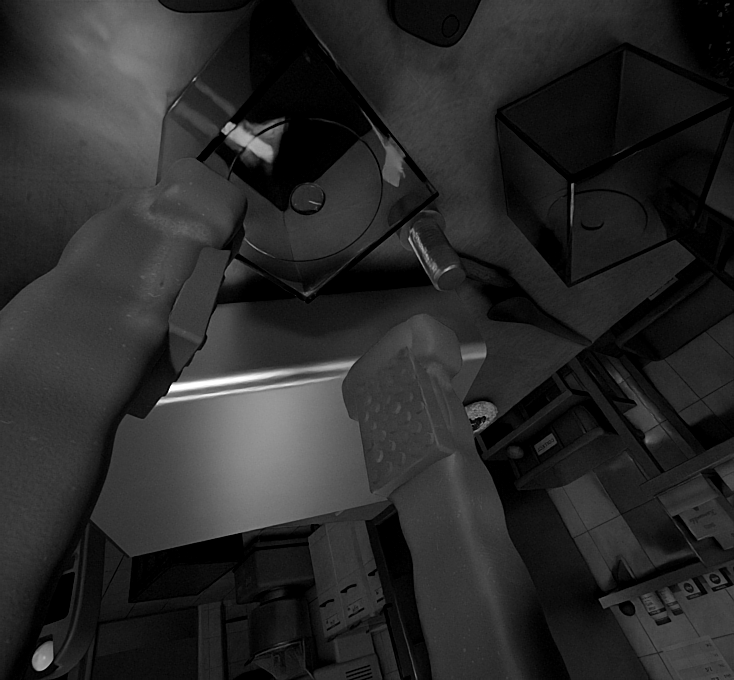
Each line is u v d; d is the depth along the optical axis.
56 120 0.185
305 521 0.653
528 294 0.369
